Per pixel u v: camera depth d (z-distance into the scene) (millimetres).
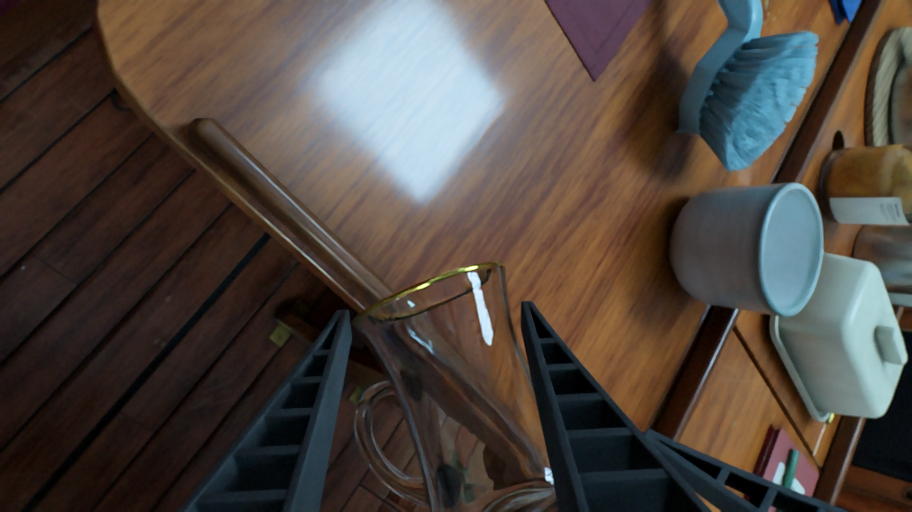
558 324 352
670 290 418
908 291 581
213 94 229
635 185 388
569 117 347
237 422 976
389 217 278
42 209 800
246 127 237
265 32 239
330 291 1062
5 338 785
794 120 515
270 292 996
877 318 501
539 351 177
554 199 344
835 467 588
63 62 804
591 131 359
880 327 496
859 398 514
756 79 341
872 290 490
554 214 344
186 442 930
